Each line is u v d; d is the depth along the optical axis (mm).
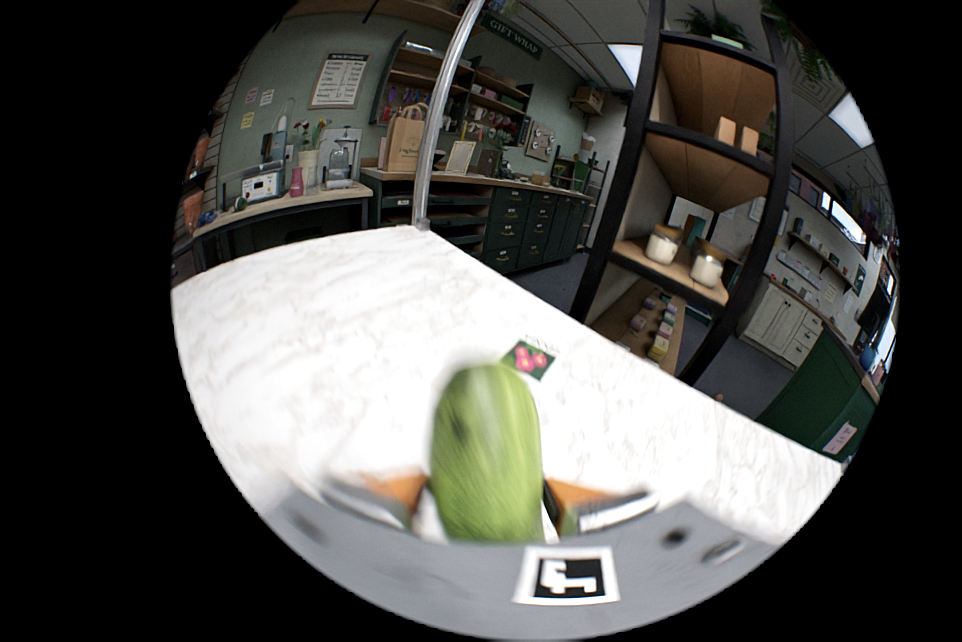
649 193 761
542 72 1975
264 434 61
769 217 263
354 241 503
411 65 1035
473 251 1798
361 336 254
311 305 257
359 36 549
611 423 233
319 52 399
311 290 285
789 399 607
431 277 447
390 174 897
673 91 517
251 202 436
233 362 81
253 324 153
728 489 119
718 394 1129
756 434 192
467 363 78
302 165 721
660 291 1358
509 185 1569
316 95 631
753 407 1054
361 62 731
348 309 287
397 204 1047
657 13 220
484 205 1614
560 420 230
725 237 2293
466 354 291
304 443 94
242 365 93
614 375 314
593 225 3486
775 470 107
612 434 219
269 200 534
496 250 1824
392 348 258
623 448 201
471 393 67
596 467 177
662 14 220
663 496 137
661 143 438
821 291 1306
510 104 1737
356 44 587
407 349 266
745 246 2124
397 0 414
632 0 637
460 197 1357
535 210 1987
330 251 422
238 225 348
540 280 2324
